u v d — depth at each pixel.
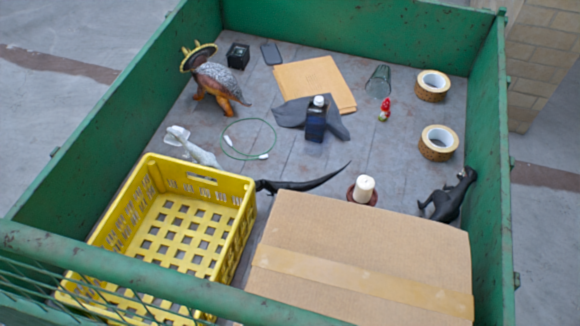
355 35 1.545
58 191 0.969
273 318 0.353
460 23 1.396
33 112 2.155
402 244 0.850
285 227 0.867
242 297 0.362
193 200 1.190
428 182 1.263
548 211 1.867
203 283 0.370
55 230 0.991
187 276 0.374
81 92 2.252
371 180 0.915
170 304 1.010
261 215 1.176
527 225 1.821
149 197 1.206
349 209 0.897
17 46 2.473
